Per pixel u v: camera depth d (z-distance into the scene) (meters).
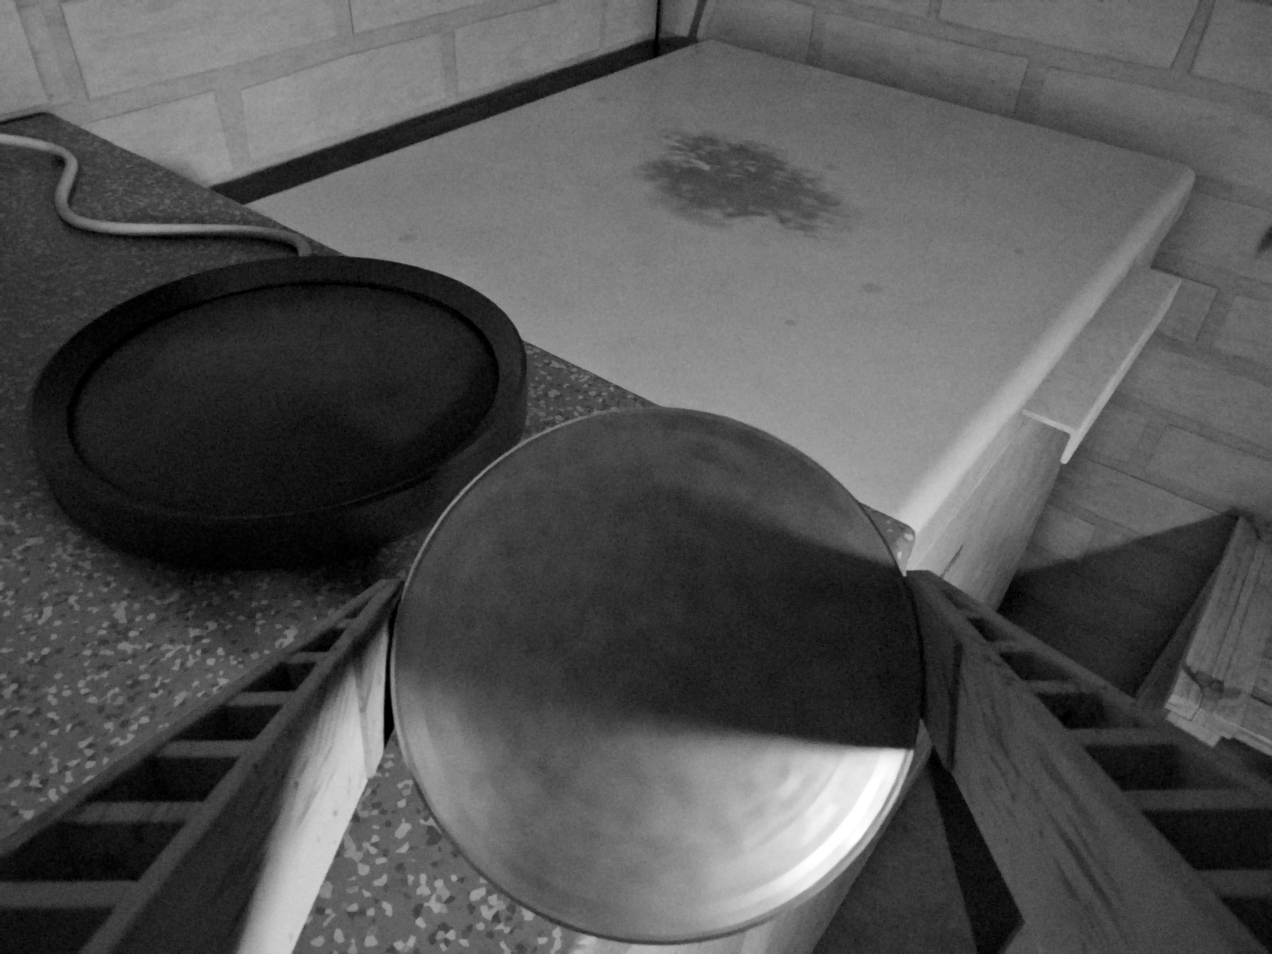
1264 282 0.842
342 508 0.304
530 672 0.134
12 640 0.285
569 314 0.564
